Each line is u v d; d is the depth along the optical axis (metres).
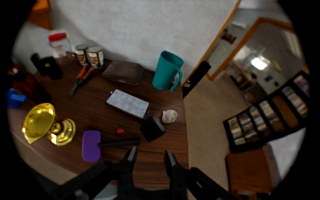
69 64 0.360
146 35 0.385
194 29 0.336
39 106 0.119
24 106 0.145
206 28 0.320
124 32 0.374
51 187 0.244
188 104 1.427
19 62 0.449
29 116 0.094
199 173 0.062
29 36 0.266
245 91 2.947
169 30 0.357
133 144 0.231
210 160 0.875
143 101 0.338
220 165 0.845
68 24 0.298
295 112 0.381
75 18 0.282
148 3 0.266
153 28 0.355
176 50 0.436
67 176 0.379
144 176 0.194
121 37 0.395
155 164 0.226
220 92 2.158
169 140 0.293
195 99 1.575
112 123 0.270
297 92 0.383
